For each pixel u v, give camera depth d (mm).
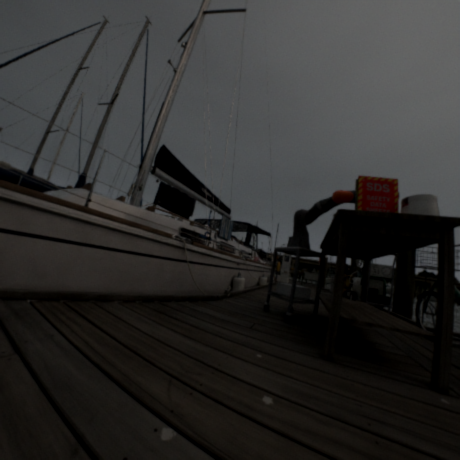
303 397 559
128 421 368
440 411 541
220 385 563
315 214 1714
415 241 1026
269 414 467
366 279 1899
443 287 735
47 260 1134
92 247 1346
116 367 539
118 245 1500
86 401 390
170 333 886
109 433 331
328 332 894
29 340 547
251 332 1123
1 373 394
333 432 427
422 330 835
